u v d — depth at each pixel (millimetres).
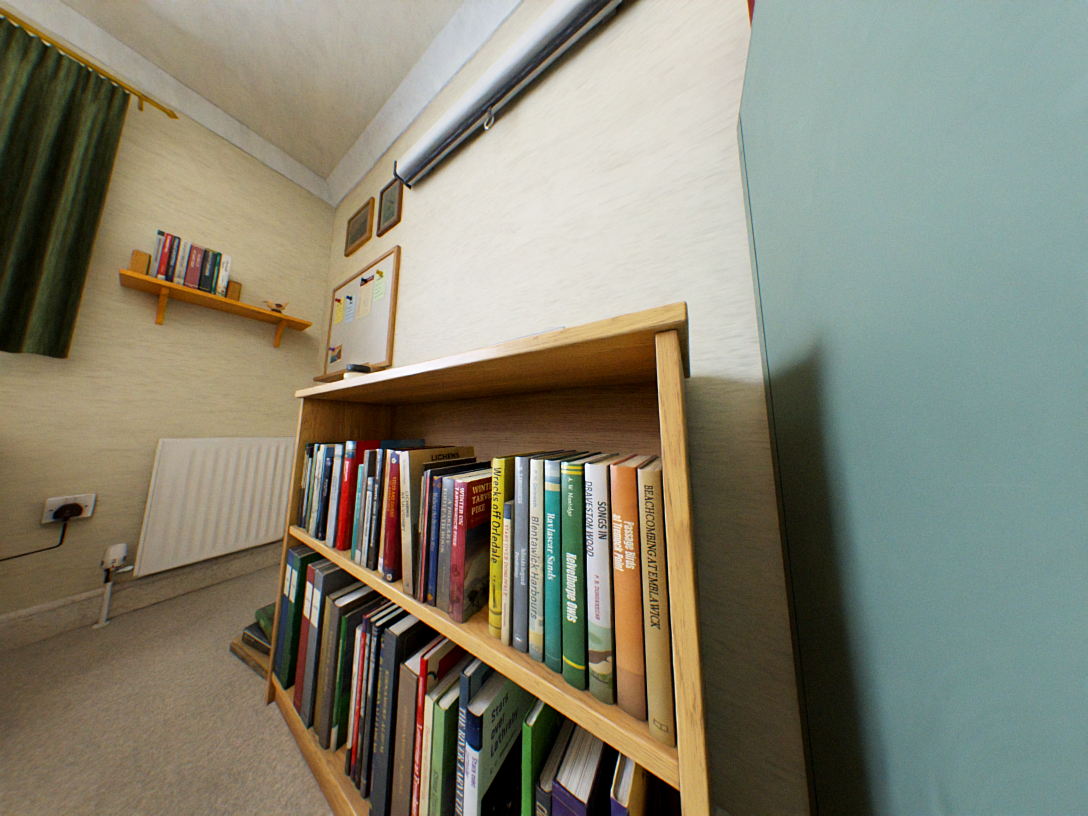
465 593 361
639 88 609
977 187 102
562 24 678
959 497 118
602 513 272
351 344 1291
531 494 325
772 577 398
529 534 325
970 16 100
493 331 783
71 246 906
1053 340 84
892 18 134
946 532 125
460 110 864
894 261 144
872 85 151
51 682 717
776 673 385
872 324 164
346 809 433
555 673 281
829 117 193
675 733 219
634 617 247
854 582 204
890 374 152
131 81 1074
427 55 1048
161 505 1030
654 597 233
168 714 636
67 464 918
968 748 122
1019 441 94
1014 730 103
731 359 456
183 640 859
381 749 416
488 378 470
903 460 147
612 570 269
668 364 237
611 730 233
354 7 935
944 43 110
